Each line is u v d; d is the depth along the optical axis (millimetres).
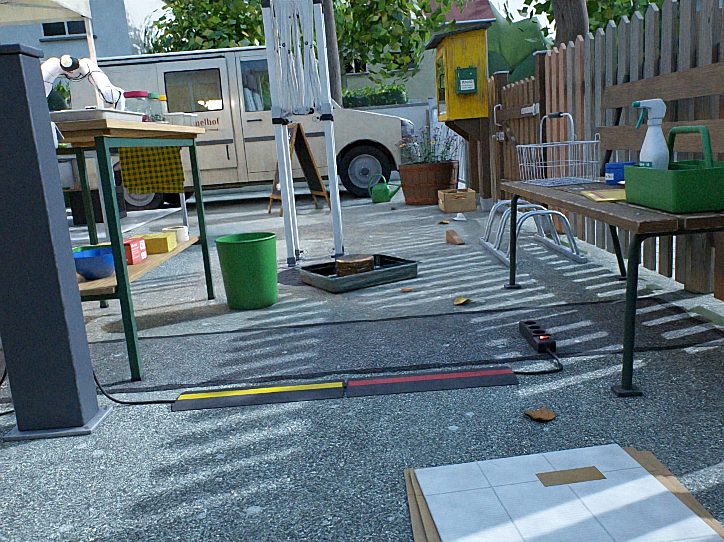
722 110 2099
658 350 1918
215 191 10755
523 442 1421
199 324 2617
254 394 1790
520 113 4506
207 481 1361
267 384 1891
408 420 1576
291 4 3471
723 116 2096
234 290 2777
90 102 7620
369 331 2332
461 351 2040
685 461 1293
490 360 1938
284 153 3585
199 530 1187
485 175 5492
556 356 1897
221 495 1301
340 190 9391
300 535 1147
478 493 1190
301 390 1792
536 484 1205
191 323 2642
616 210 1652
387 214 5927
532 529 1072
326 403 1718
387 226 5111
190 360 2165
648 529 1050
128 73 7599
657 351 1910
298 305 2800
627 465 1247
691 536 1025
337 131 7705
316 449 1464
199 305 2945
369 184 7179
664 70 2461
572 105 3515
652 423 1463
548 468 1258
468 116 5396
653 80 2304
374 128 7705
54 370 1636
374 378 1838
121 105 4550
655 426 1448
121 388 1950
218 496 1298
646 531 1045
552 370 1806
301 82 3548
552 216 4042
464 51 5297
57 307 1605
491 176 5764
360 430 1542
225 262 2761
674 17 2379
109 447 1560
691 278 2501
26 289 1595
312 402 1732
